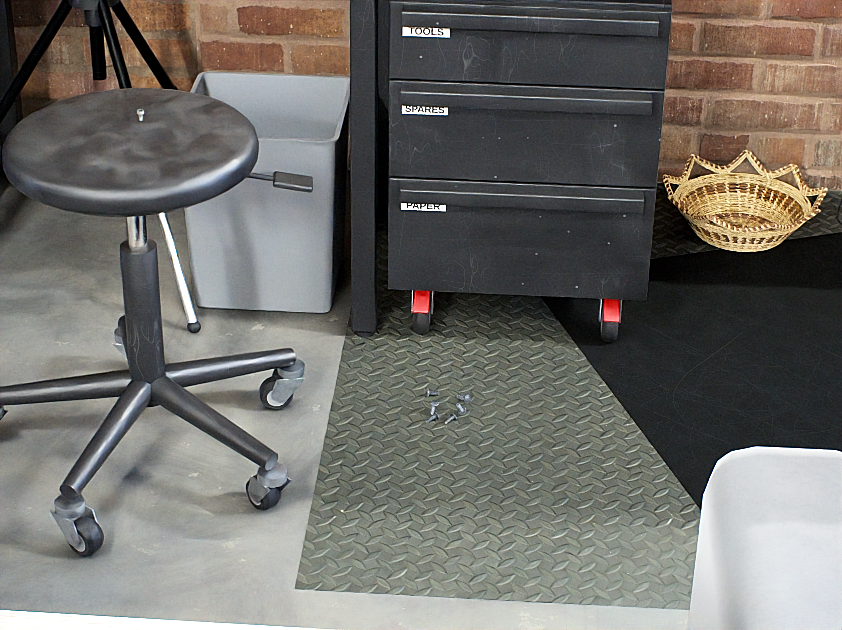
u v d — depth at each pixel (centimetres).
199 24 338.2
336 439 269.7
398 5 264.1
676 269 317.7
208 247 296.8
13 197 339.0
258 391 281.1
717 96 338.5
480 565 243.8
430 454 266.7
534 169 276.1
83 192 226.0
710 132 342.4
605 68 267.0
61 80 345.8
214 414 252.9
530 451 267.7
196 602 236.1
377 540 248.3
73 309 302.5
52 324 298.1
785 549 144.2
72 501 242.6
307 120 311.0
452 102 268.1
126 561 243.4
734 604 140.8
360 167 280.0
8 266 315.3
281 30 337.5
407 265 286.0
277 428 272.2
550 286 286.2
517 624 233.2
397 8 264.4
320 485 259.4
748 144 343.1
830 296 310.1
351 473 262.1
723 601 143.4
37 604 235.1
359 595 237.9
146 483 259.2
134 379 257.1
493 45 266.3
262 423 273.3
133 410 253.0
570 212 279.3
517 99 267.2
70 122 242.5
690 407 278.7
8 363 287.2
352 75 272.4
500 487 259.6
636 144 272.8
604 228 280.4
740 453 157.4
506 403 279.1
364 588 239.1
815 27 330.3
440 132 274.0
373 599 237.2
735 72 335.9
